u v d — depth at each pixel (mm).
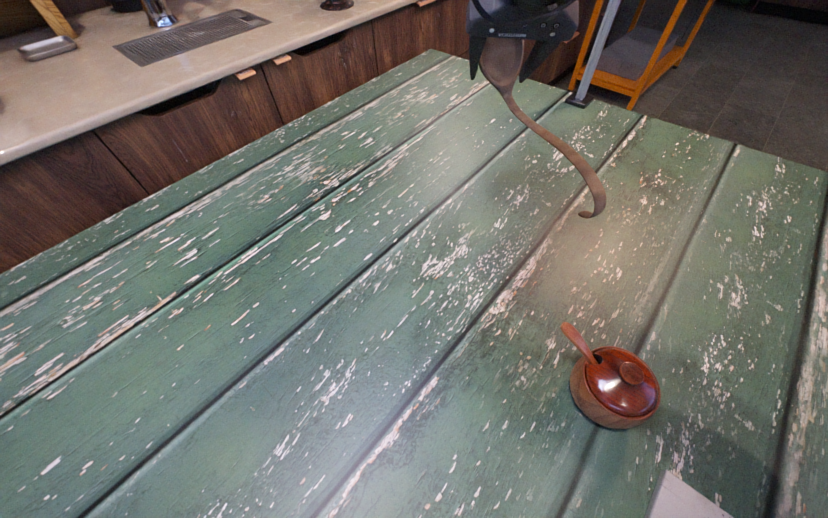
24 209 675
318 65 987
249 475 421
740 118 2219
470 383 483
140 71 787
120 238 679
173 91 740
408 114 940
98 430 459
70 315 572
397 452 432
